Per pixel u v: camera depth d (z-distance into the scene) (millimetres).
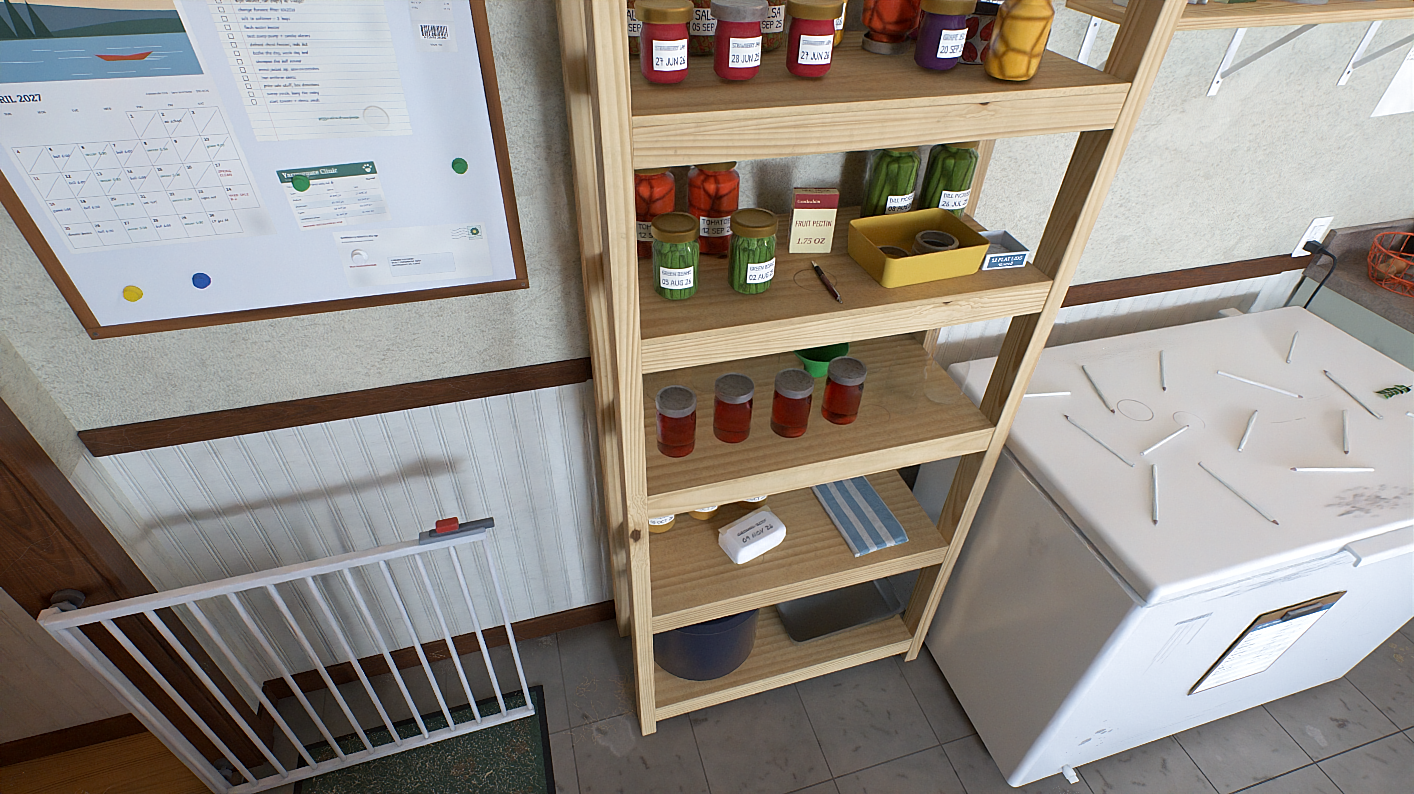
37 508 1135
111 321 1151
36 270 1083
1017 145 1462
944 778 1772
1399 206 1959
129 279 1119
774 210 1391
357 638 1825
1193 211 1736
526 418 1535
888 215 1254
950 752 1822
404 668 1941
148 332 1175
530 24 1067
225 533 1494
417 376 1391
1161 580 1210
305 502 1504
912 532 1705
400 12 1003
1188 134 1578
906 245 1289
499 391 1456
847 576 1630
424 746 1783
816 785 1749
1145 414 1551
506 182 1190
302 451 1423
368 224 1172
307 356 1298
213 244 1123
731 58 914
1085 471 1408
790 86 944
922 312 1170
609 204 889
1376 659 2073
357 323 1286
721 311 1104
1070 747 1642
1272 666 1704
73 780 1707
